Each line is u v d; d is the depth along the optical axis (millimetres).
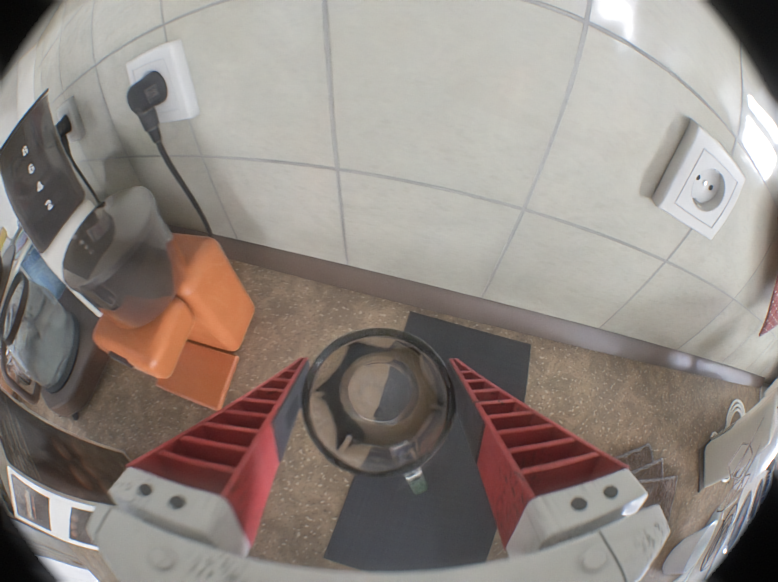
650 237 189
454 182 221
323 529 217
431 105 176
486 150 191
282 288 356
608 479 54
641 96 113
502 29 121
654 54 84
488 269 286
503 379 297
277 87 188
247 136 232
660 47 76
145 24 132
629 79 110
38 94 157
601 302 269
